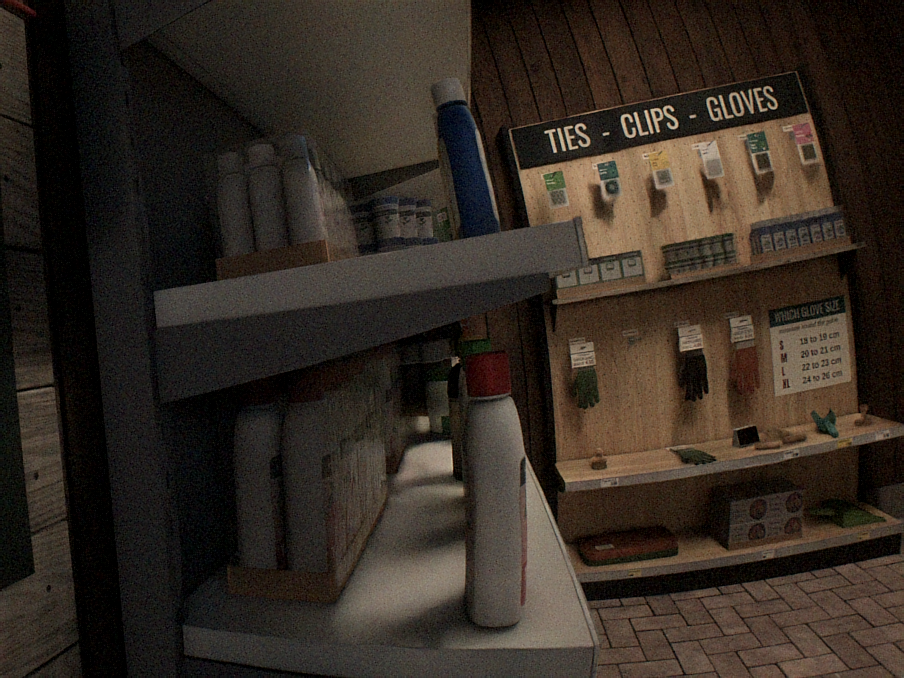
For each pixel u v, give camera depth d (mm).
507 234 390
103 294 592
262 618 515
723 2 1522
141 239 581
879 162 1079
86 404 572
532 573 459
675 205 1691
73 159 623
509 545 392
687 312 1644
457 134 449
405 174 1419
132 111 613
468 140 443
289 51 780
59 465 487
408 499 797
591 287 1789
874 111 1081
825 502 1094
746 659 860
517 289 379
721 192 1561
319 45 763
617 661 1168
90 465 561
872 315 1102
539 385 2043
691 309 1634
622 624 1337
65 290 574
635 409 1751
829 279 1231
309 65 826
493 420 421
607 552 1566
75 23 637
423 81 887
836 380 1179
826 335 1227
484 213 433
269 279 509
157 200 681
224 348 525
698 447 1521
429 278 426
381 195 1744
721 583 1244
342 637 445
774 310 1393
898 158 1014
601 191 1893
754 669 807
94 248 602
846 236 1108
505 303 384
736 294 1510
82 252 609
